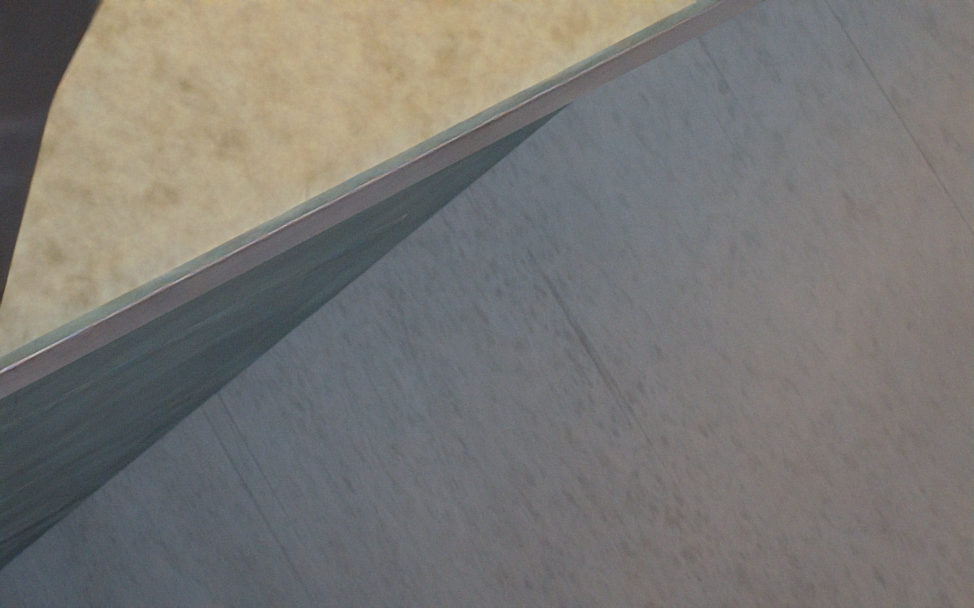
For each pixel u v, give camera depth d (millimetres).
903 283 449
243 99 277
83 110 270
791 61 450
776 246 475
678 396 523
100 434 555
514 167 540
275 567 732
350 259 497
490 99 290
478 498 613
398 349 617
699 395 516
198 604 794
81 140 268
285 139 278
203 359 523
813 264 468
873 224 449
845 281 462
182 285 274
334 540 691
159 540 800
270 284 456
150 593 826
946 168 428
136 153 270
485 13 294
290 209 276
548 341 557
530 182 538
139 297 267
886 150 439
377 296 615
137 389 503
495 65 291
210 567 774
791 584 516
